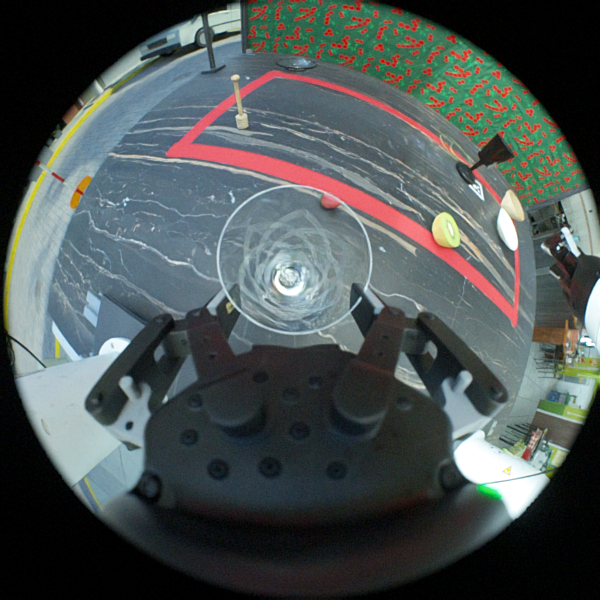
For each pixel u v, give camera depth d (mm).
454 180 290
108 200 184
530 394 1639
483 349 272
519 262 328
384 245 246
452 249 269
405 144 275
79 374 64
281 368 51
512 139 206
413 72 221
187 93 214
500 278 296
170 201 206
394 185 258
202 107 219
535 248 956
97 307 145
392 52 176
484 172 332
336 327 229
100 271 181
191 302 206
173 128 208
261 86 241
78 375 62
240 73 237
